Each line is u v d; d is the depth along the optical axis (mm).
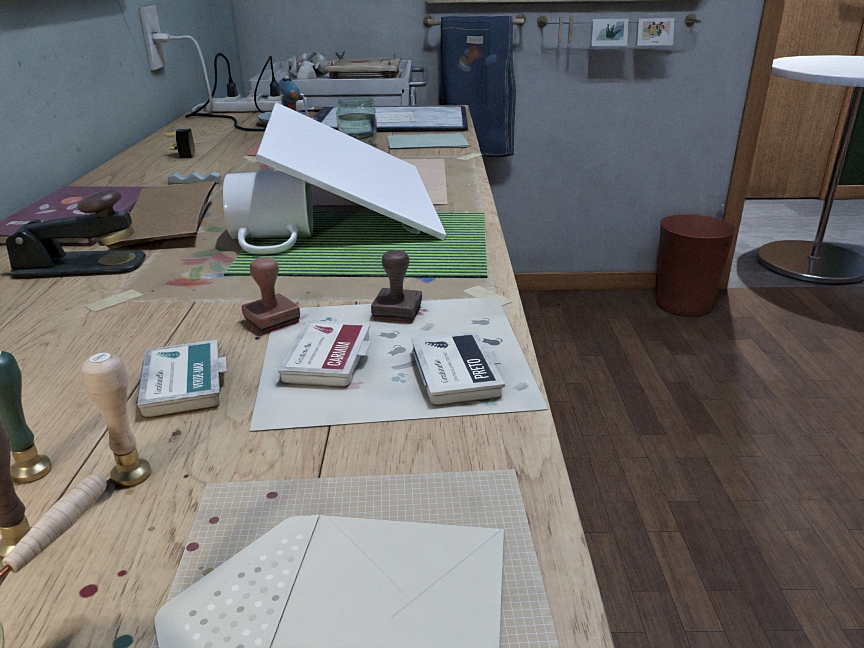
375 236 871
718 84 2202
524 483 460
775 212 3277
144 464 470
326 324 632
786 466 1635
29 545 315
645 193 2365
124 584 388
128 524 430
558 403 1877
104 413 438
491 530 419
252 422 523
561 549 408
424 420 524
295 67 1872
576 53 2157
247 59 2159
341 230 891
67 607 375
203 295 725
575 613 368
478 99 2139
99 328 663
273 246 811
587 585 384
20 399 449
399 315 662
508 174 2332
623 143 2286
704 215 2360
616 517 1491
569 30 2051
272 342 633
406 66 2066
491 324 660
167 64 1563
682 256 2228
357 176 897
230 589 381
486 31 2042
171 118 1583
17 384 440
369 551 405
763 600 1294
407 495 449
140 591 384
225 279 762
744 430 1762
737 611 1273
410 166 1120
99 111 1240
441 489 454
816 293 2479
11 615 370
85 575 394
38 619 368
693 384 1955
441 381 544
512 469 471
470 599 374
